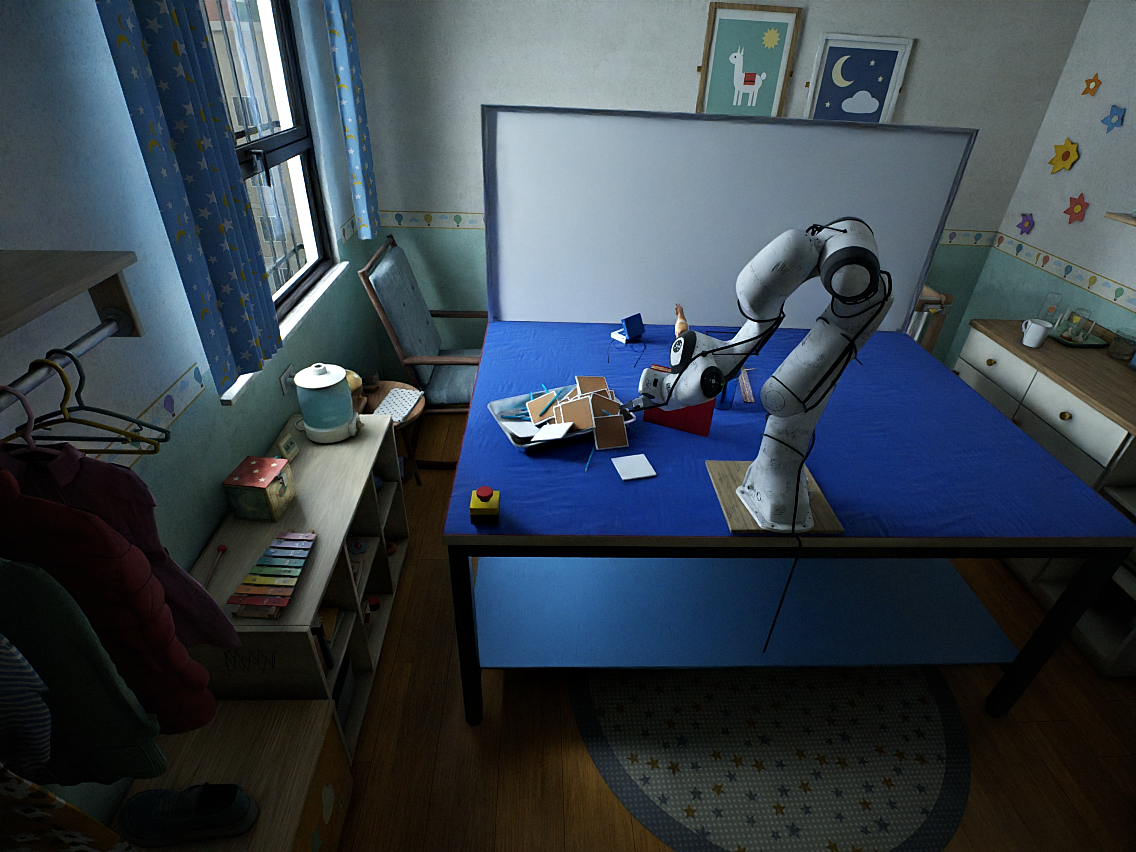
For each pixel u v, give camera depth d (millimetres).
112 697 814
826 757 1823
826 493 1600
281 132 2155
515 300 2453
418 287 2956
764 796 1719
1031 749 1863
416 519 2666
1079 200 2683
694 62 2694
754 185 2232
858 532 1473
